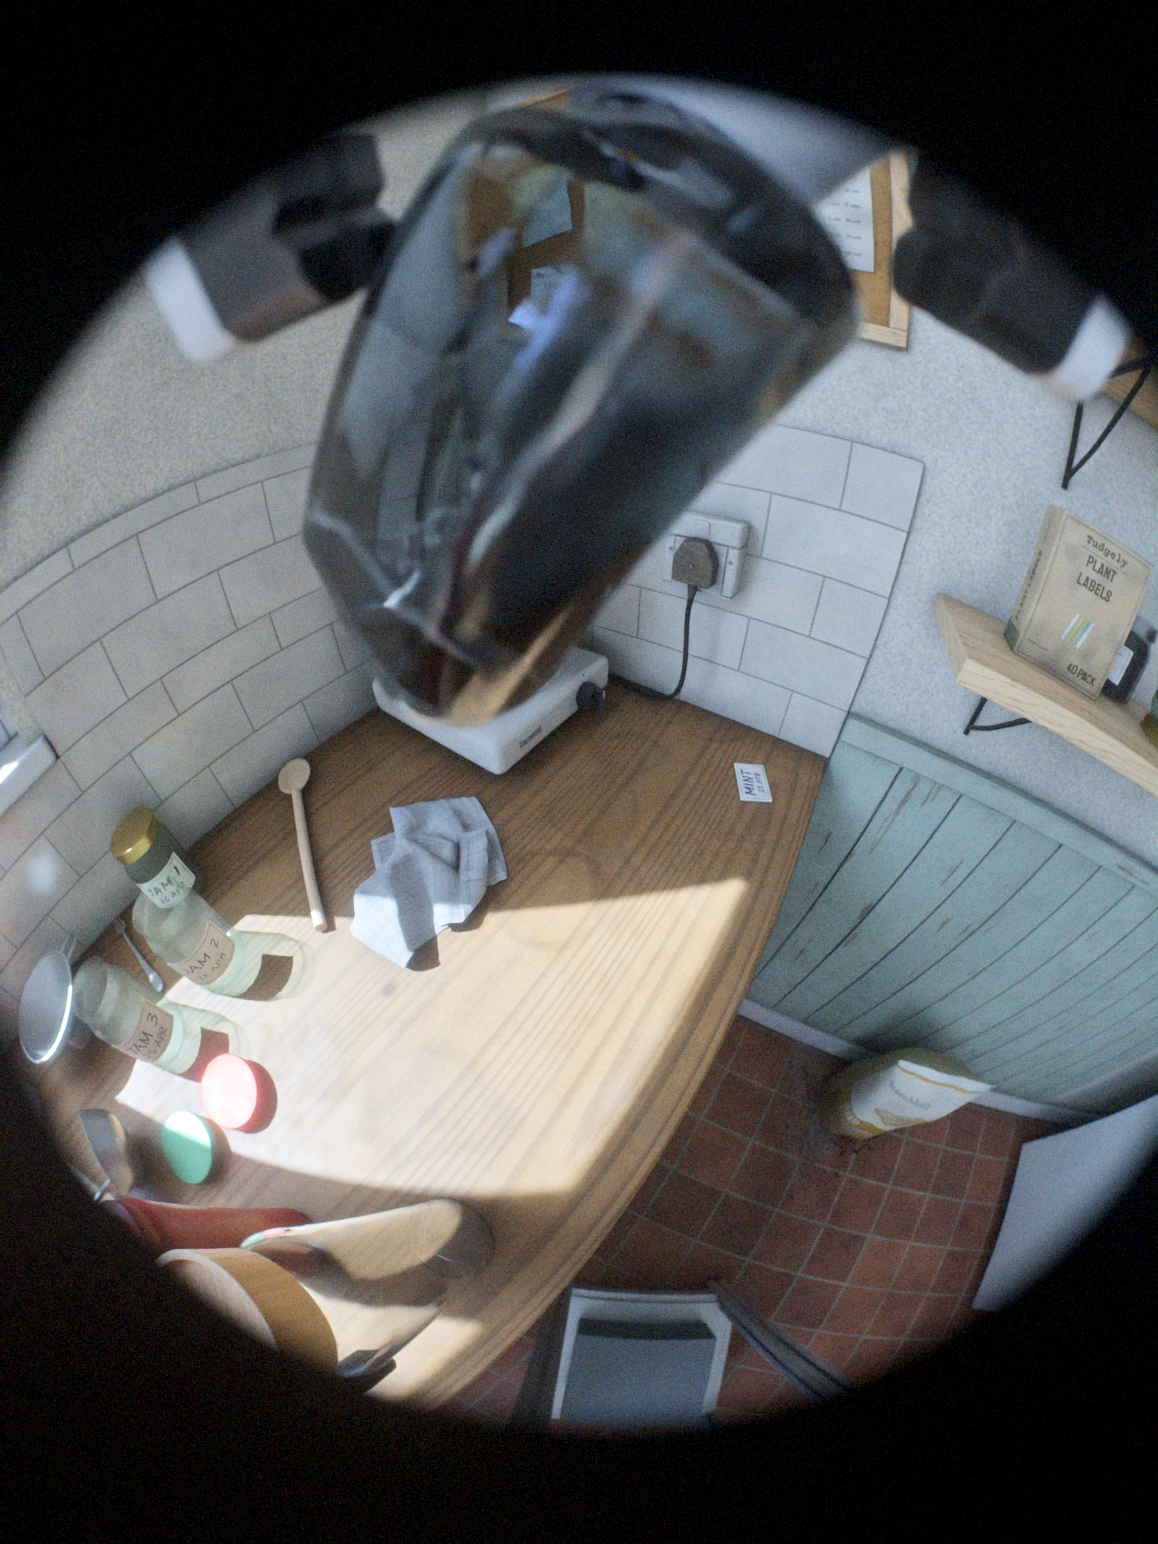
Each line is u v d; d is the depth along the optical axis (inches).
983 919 19.51
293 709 18.29
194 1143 5.61
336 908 13.69
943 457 10.73
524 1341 14.30
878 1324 11.23
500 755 17.73
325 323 10.30
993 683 8.77
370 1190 6.85
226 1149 6.23
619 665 25.20
